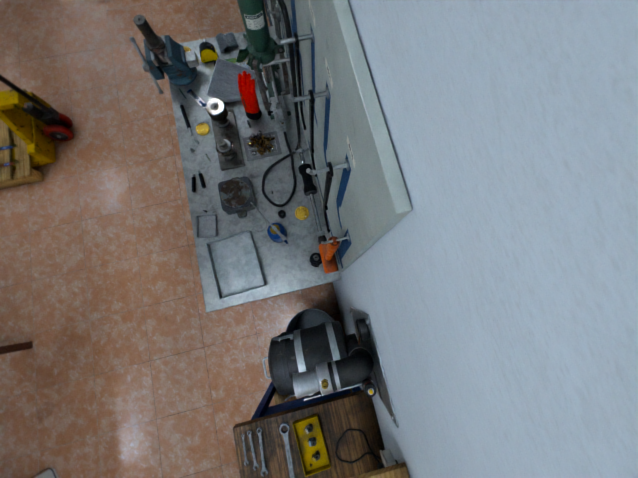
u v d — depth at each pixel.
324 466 1.156
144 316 2.097
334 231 0.944
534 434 0.191
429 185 0.254
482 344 0.228
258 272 1.291
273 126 1.437
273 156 1.405
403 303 0.420
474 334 0.237
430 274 0.297
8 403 1.977
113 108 2.422
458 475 0.359
